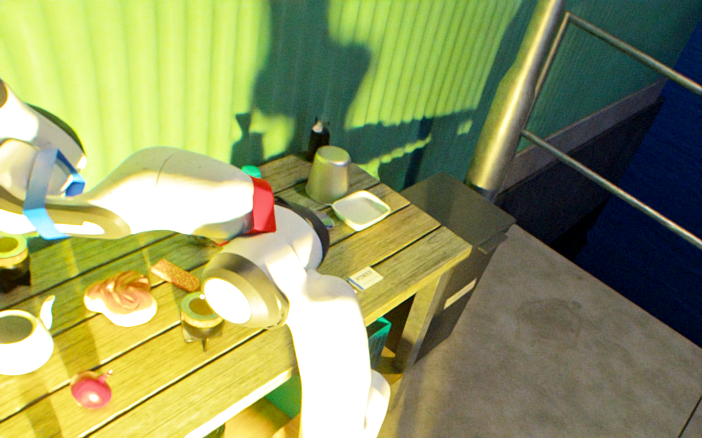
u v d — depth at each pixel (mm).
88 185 1400
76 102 1248
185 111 1488
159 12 1270
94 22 1183
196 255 1499
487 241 2185
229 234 814
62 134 871
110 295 1289
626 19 3592
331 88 1891
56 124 870
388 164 2435
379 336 2019
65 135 874
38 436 1095
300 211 874
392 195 1908
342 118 2030
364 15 1787
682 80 2585
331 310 842
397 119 2291
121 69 1269
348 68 1895
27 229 860
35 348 1135
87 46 1184
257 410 1929
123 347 1270
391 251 1730
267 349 1376
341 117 2025
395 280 1655
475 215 2265
